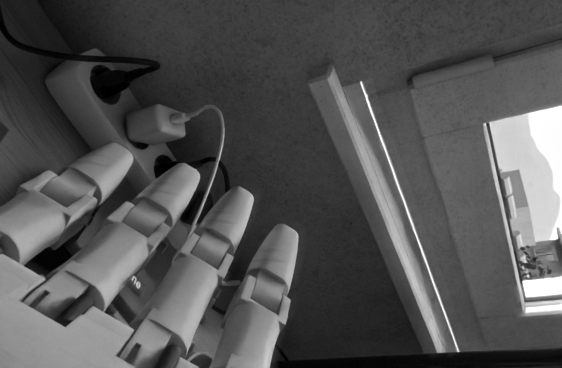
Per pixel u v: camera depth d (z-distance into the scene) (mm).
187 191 154
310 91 488
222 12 483
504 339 813
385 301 717
